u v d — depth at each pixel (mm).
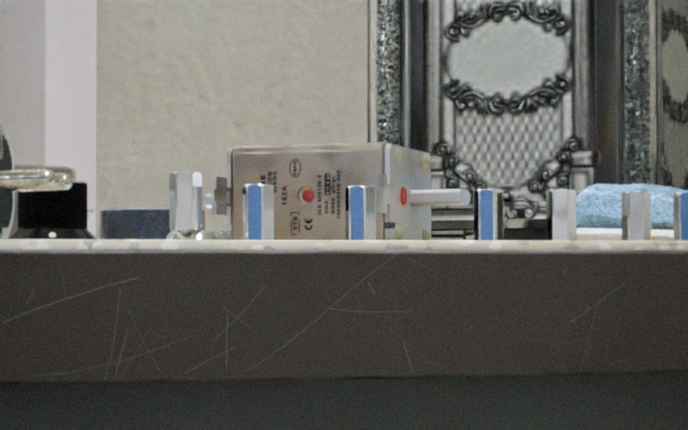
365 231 382
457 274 347
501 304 349
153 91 1039
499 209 401
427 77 805
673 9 817
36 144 751
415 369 344
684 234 416
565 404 400
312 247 342
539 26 783
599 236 589
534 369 350
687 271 359
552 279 352
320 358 340
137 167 1035
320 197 491
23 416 371
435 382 393
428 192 503
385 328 343
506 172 787
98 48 1032
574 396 401
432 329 345
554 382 400
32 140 756
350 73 1068
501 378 397
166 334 333
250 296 337
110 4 1035
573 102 774
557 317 352
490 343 348
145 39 1039
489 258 349
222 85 1049
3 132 488
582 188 770
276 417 384
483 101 793
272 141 1055
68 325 328
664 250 359
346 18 1069
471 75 796
